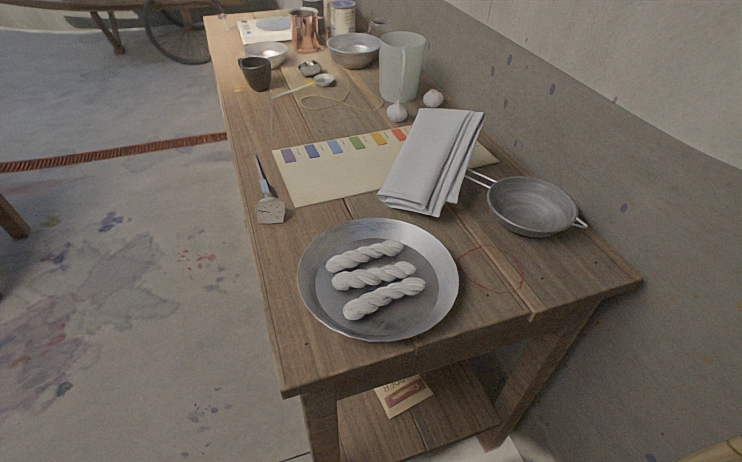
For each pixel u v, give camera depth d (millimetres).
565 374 964
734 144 549
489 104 1022
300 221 769
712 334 626
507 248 727
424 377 1177
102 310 1606
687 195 609
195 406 1341
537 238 746
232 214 2027
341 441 1048
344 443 1045
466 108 1123
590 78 724
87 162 2332
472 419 1093
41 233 1910
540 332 762
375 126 1032
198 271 1759
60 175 2236
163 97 2917
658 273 679
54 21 3761
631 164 684
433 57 1236
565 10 743
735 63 537
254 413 1329
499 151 954
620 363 797
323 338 590
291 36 1343
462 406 1118
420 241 716
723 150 559
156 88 3020
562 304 643
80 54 3458
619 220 731
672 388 707
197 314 1601
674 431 729
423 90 1182
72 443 1263
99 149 2426
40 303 1626
